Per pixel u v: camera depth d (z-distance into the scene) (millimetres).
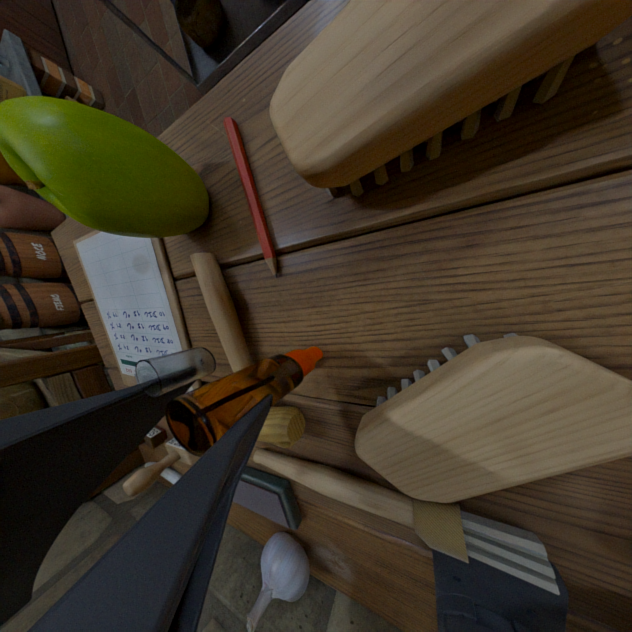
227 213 168
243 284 179
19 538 66
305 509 219
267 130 136
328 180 95
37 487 66
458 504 134
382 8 64
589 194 84
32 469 63
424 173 105
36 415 67
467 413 82
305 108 80
